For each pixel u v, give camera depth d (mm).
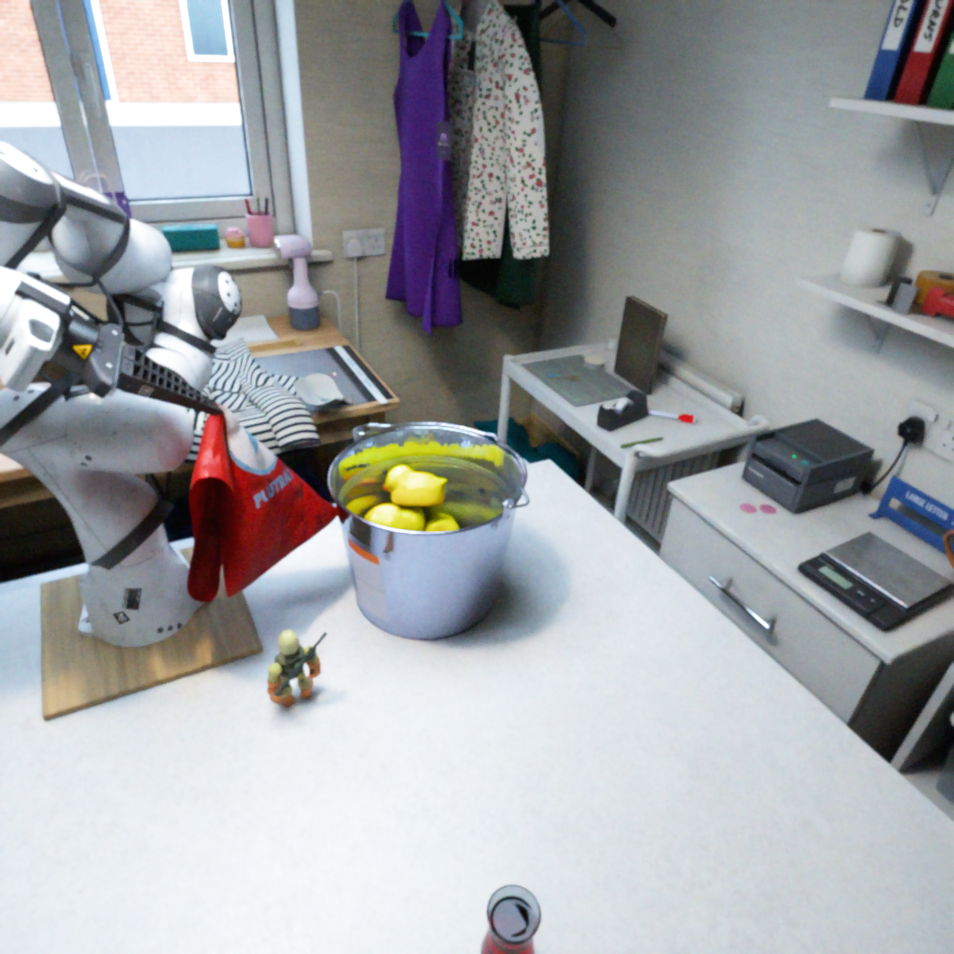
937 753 1406
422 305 2157
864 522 1546
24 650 1042
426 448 1207
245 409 1718
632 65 2058
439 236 1983
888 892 809
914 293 1295
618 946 747
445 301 2074
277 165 2269
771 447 1585
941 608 1322
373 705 991
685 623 1160
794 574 1384
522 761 928
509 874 804
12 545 2280
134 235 991
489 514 1209
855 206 1548
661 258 2124
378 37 2024
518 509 1408
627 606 1187
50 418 863
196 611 1110
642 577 1252
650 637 1130
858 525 1536
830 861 836
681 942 753
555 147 2454
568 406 1922
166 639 1058
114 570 980
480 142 1910
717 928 767
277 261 2173
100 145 2037
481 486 1206
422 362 2656
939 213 1397
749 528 1505
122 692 976
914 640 1247
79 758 899
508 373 2104
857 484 1615
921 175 1412
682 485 1635
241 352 1916
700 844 846
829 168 1583
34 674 1006
